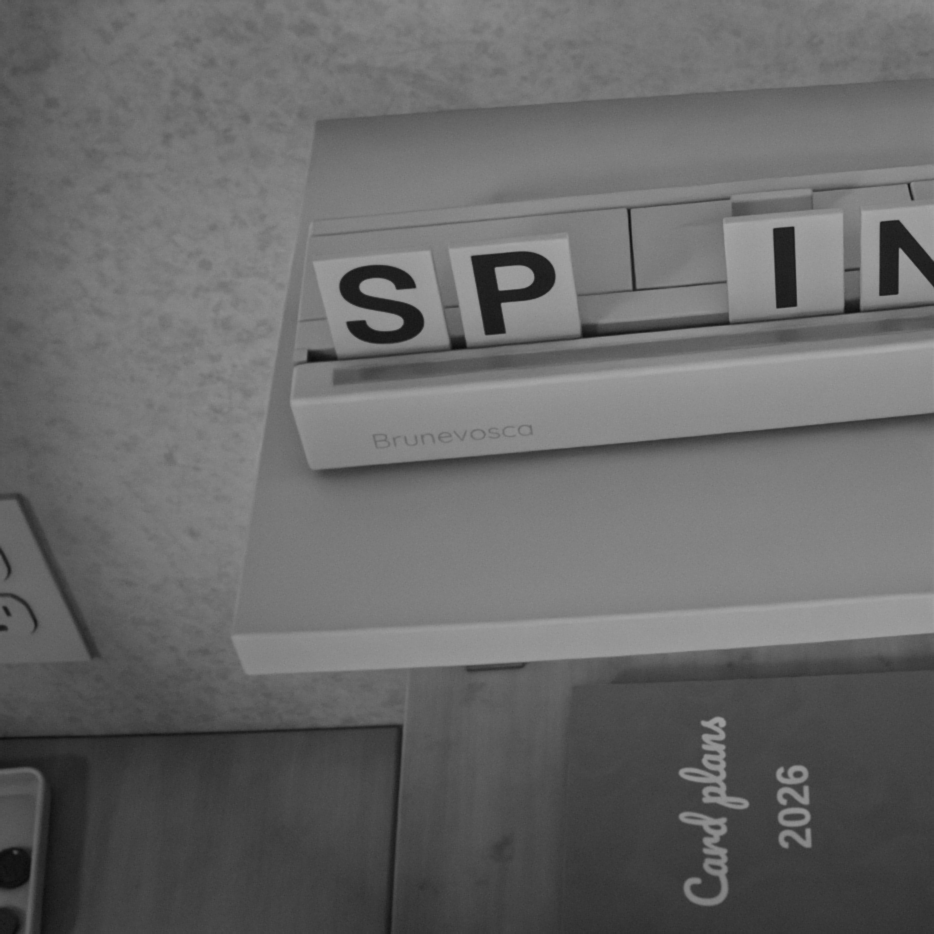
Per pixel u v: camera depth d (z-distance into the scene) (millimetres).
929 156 635
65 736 893
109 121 651
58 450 758
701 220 566
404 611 501
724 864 712
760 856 714
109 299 706
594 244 559
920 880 704
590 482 534
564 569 511
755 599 503
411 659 506
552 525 523
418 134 650
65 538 795
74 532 792
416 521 524
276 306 714
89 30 625
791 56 656
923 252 526
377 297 515
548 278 517
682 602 502
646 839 721
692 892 703
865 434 545
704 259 554
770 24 647
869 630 511
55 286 699
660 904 699
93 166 663
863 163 633
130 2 619
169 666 859
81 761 878
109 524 790
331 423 522
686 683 776
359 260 506
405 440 529
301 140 663
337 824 854
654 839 720
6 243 683
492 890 722
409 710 785
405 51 642
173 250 692
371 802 863
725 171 632
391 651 503
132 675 862
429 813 748
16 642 834
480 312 523
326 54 640
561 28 641
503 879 725
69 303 705
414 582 509
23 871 825
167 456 765
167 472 771
